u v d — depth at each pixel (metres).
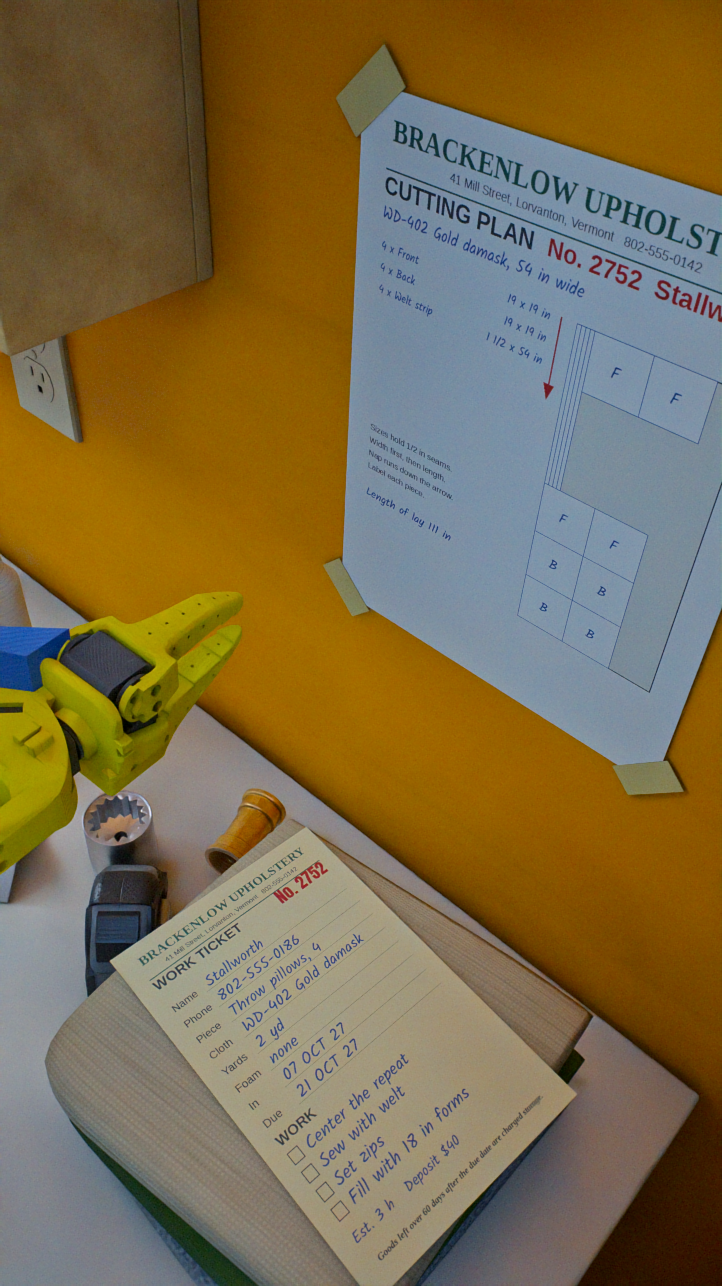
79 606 0.920
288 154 0.492
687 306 0.392
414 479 0.541
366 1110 0.528
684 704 0.492
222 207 0.540
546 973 0.696
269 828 0.725
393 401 0.523
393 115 0.439
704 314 0.389
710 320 0.389
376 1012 0.566
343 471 0.580
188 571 0.756
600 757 0.553
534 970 0.690
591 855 0.600
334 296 0.517
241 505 0.666
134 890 0.647
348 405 0.550
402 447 0.535
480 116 0.414
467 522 0.530
